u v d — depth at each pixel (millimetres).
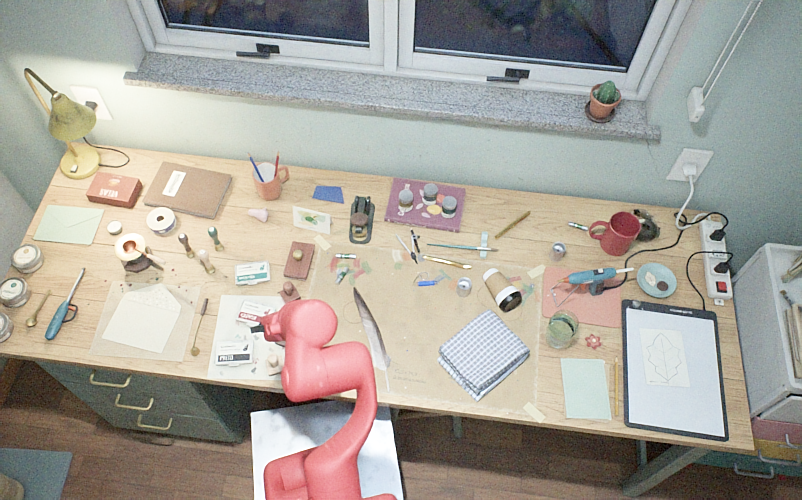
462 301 1722
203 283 1743
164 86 1703
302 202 1877
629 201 1906
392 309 1708
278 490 1329
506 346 1588
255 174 1841
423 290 1737
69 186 1899
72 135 1582
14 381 2383
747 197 1824
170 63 1729
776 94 1506
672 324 1684
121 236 1815
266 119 1807
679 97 1551
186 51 1733
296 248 1769
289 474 1374
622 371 1628
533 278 1758
